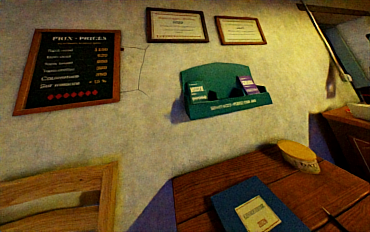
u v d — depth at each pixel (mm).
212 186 403
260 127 618
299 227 272
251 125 610
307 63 866
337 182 380
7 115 409
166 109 539
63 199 379
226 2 869
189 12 730
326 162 459
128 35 607
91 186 351
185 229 298
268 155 521
